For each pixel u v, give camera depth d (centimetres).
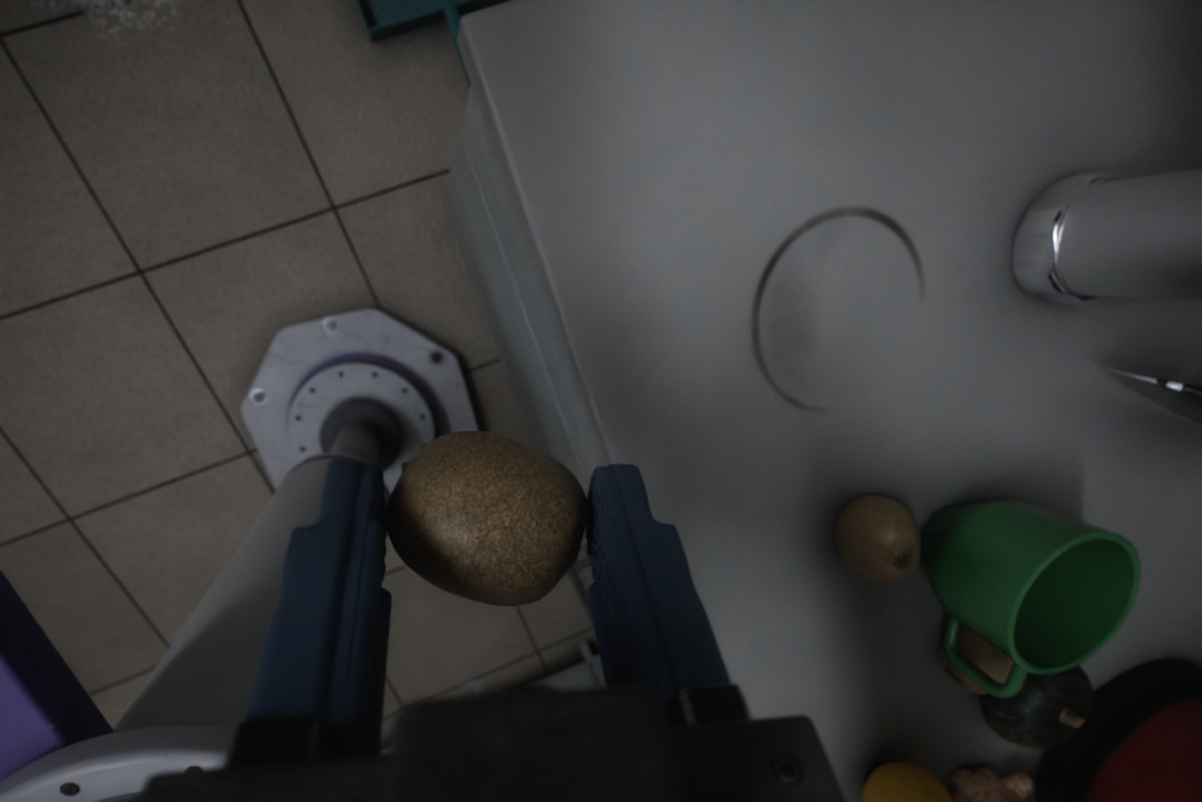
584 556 101.3
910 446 37.9
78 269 95.3
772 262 31.6
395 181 102.2
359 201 101.9
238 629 36.2
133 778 23.4
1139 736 48.4
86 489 105.8
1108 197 30.6
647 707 7.6
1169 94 34.3
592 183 28.2
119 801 23.5
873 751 46.7
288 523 51.2
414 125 100.3
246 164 96.3
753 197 30.3
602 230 29.0
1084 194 31.9
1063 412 40.1
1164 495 45.3
